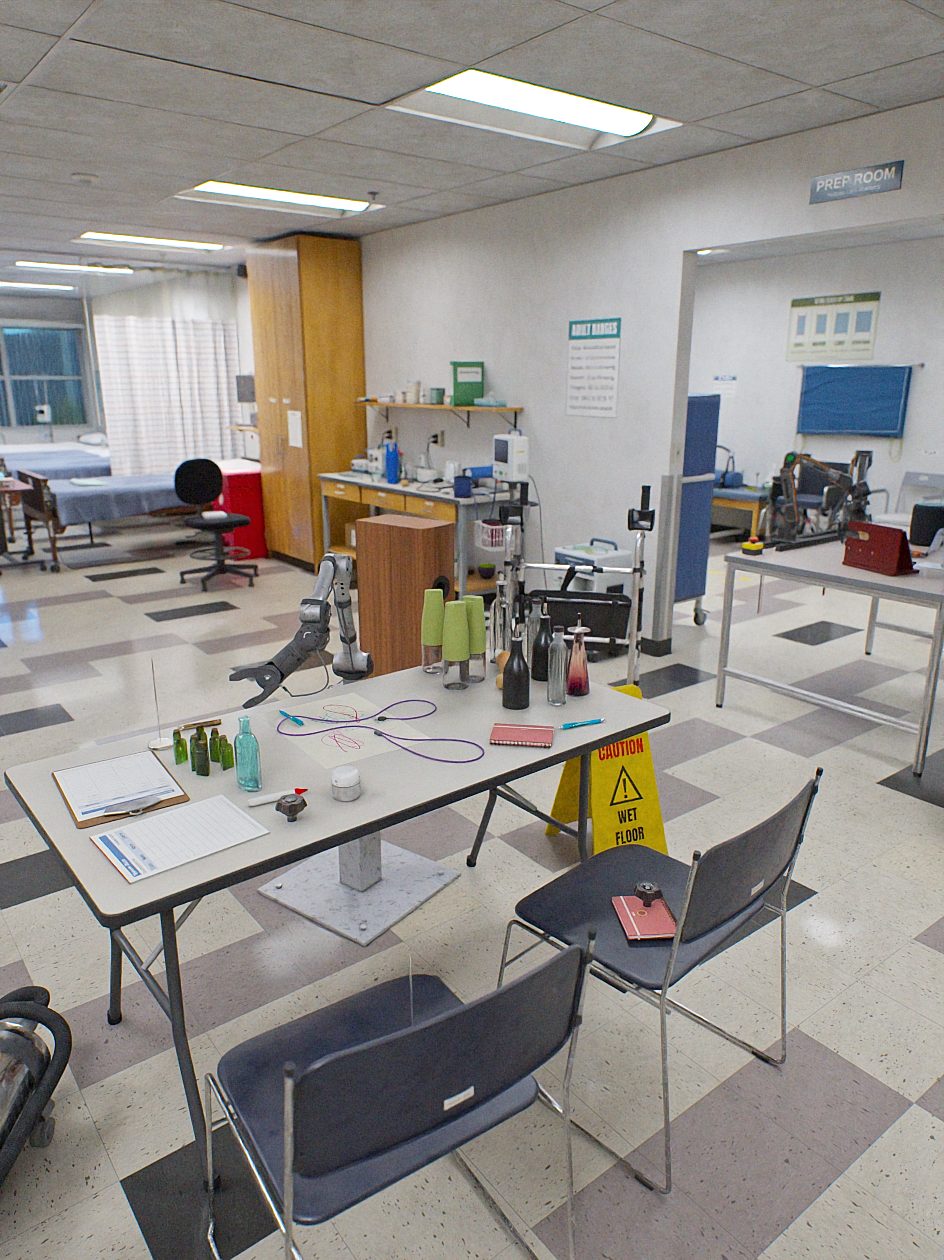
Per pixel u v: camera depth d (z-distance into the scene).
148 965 1.977
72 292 11.957
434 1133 1.426
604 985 2.436
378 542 3.580
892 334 7.569
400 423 7.000
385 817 1.831
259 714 2.381
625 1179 1.855
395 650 3.658
